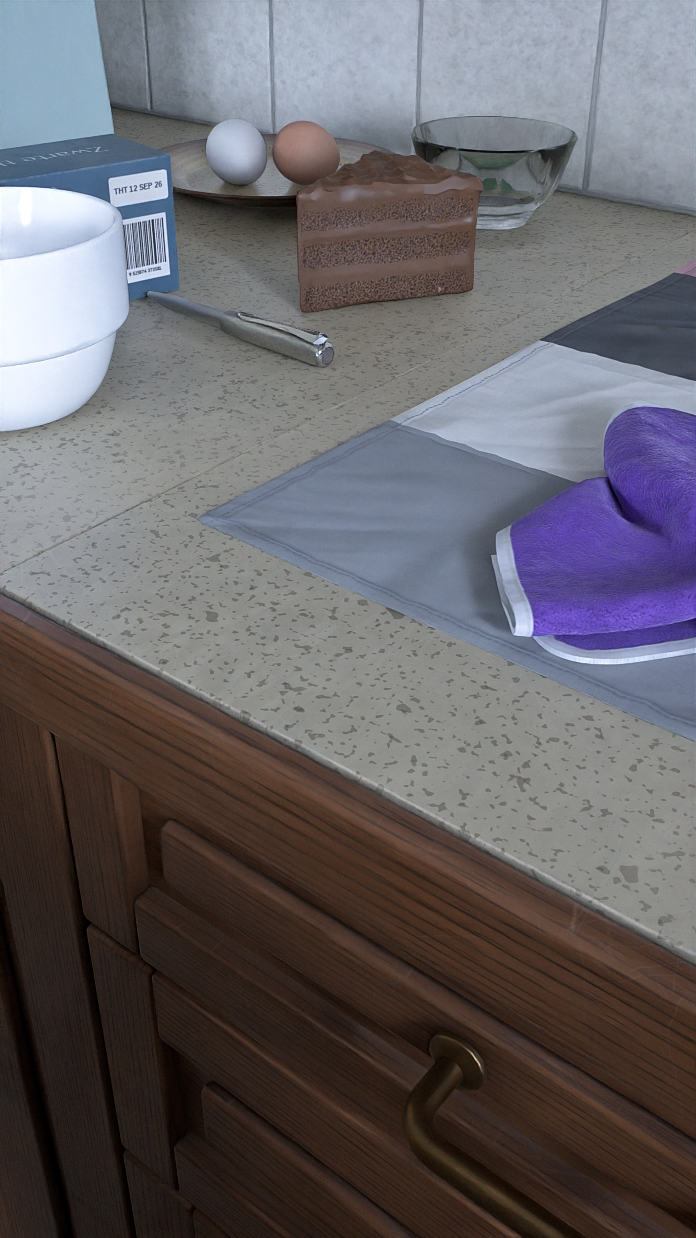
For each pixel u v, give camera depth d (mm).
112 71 1113
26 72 913
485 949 313
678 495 429
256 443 520
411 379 582
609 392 567
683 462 449
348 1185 502
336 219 637
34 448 515
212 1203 580
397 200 643
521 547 424
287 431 532
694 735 353
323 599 416
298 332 593
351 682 375
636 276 717
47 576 427
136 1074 571
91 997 569
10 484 487
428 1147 362
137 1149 613
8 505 472
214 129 855
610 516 438
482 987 321
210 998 488
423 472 496
